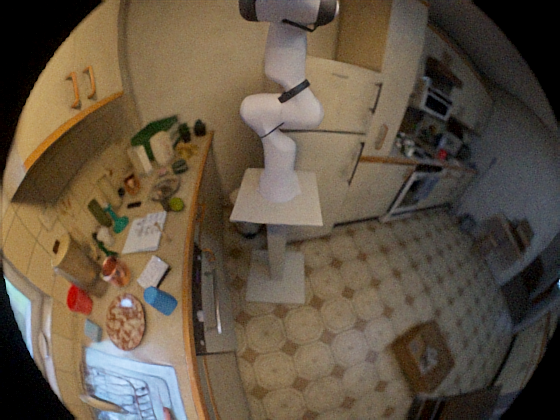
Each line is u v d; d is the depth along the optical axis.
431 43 0.518
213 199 1.266
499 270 1.280
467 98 0.892
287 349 1.062
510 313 0.874
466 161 1.692
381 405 0.710
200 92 0.945
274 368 0.962
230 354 0.796
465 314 1.116
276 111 0.418
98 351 0.226
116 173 0.708
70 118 0.147
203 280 0.682
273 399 0.801
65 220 0.310
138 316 0.354
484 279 1.368
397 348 0.978
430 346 0.957
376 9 0.354
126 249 0.492
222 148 1.371
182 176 0.798
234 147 1.398
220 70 0.862
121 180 0.765
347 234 1.772
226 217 1.814
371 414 0.668
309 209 0.664
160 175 0.783
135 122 0.845
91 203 0.455
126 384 0.203
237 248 1.585
